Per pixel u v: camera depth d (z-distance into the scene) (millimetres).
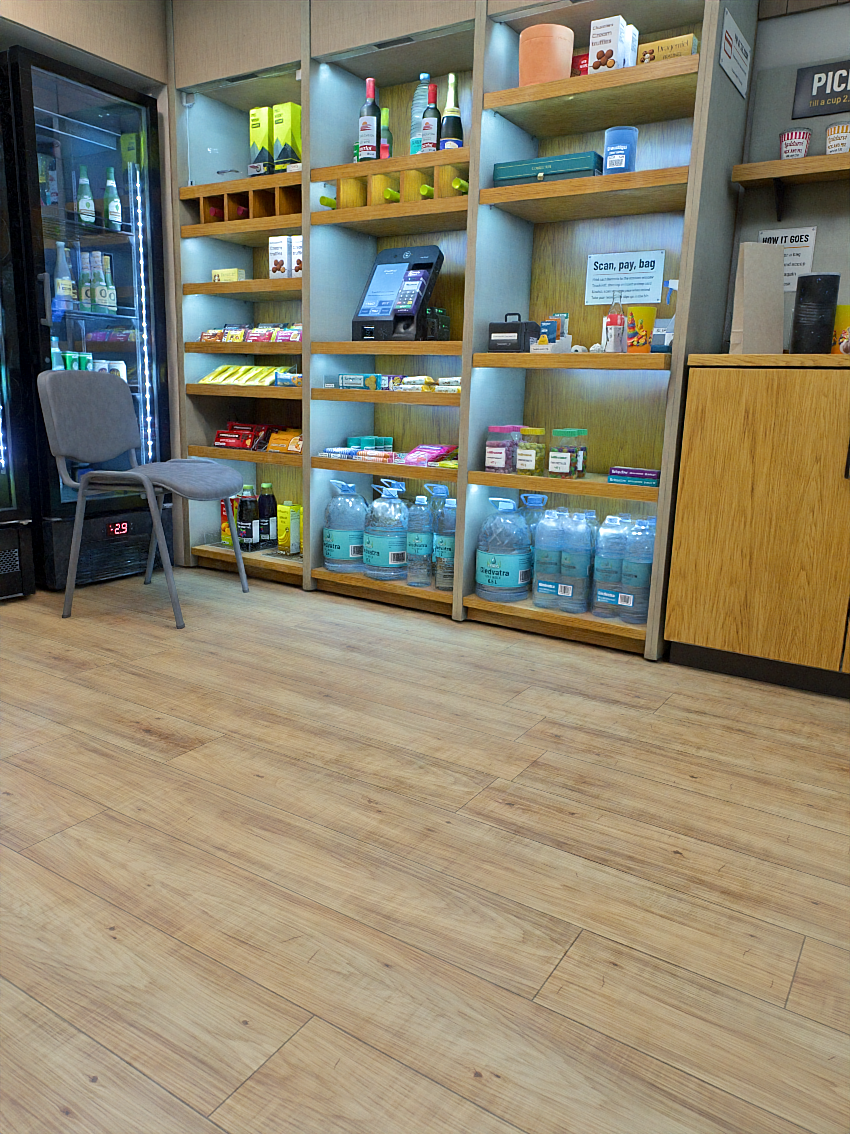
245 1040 1009
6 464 2857
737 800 1645
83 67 2992
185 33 3050
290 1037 1016
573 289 2818
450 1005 1075
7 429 2811
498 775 1717
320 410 3065
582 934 1224
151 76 3066
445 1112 919
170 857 1387
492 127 2539
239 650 2464
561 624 2648
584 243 2773
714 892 1338
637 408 2765
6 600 2932
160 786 1627
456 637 2660
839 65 2306
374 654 2466
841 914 1294
